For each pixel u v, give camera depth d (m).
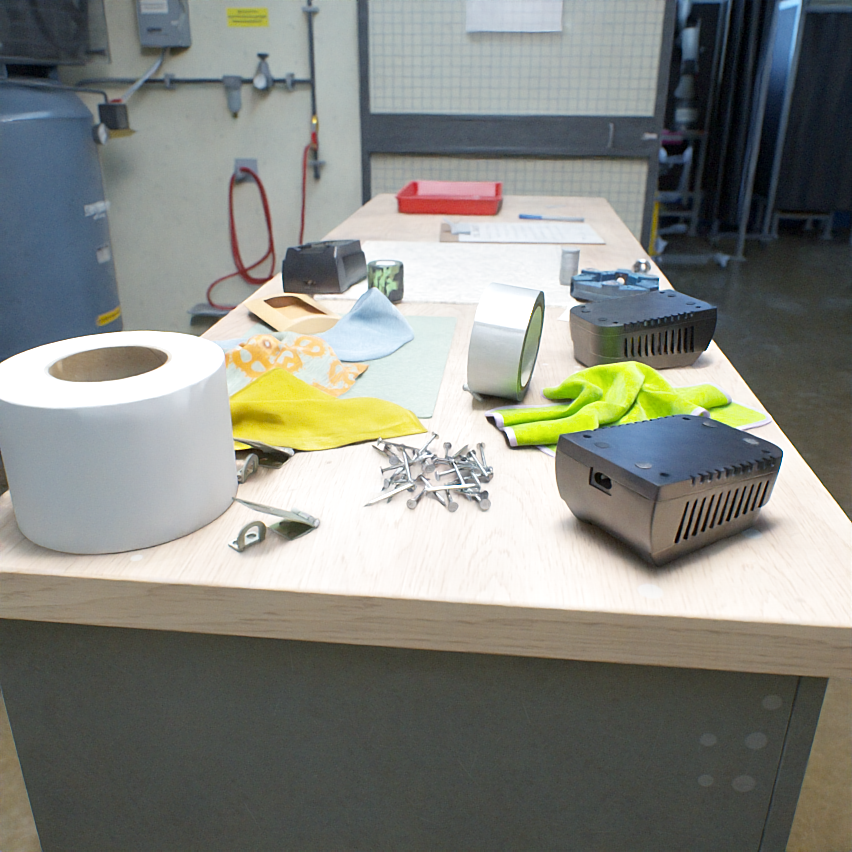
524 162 3.289
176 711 0.568
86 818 0.620
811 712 0.513
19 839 1.423
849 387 3.588
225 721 0.567
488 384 0.751
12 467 0.521
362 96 3.200
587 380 0.757
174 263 3.607
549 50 3.121
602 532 0.556
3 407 0.500
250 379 0.788
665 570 0.513
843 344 4.186
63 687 0.571
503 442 0.695
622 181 3.278
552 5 3.027
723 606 0.478
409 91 3.231
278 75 3.259
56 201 2.800
